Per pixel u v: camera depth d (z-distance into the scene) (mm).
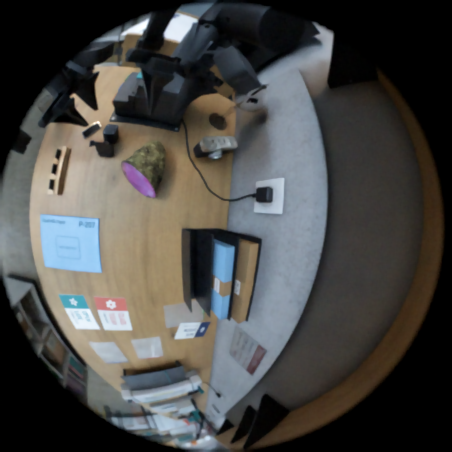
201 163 352
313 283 192
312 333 175
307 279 204
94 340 181
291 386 147
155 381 261
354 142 121
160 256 319
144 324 295
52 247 134
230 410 306
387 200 88
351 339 98
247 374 279
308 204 212
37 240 99
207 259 299
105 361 183
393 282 66
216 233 339
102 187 213
